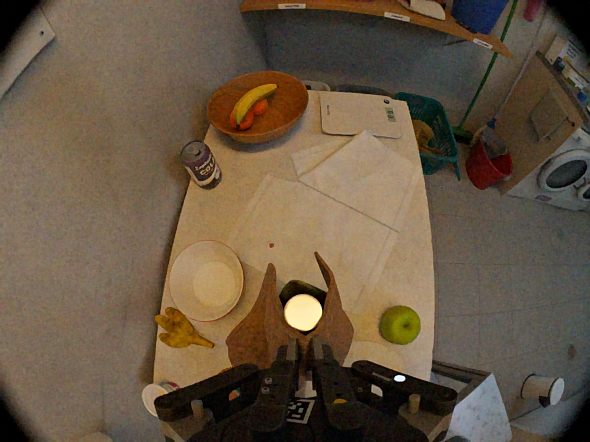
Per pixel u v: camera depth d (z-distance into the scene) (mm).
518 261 1177
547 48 648
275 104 627
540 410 700
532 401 809
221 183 562
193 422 73
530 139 995
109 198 325
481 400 453
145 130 392
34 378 144
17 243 155
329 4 636
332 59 1268
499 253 1207
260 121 616
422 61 1145
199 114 603
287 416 74
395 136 577
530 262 1165
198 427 70
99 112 267
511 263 1177
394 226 506
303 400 86
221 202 543
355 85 1381
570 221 1246
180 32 410
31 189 173
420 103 1463
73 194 247
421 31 957
